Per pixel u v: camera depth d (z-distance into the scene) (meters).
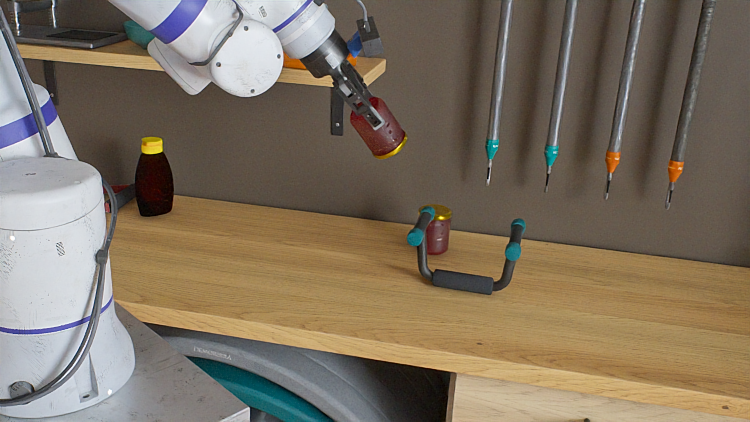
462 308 1.300
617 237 1.575
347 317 1.251
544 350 1.183
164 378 0.998
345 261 1.456
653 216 1.542
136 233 1.534
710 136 1.462
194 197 1.765
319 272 1.405
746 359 1.186
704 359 1.180
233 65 0.932
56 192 0.847
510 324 1.255
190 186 1.757
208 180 1.741
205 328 1.248
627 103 1.419
